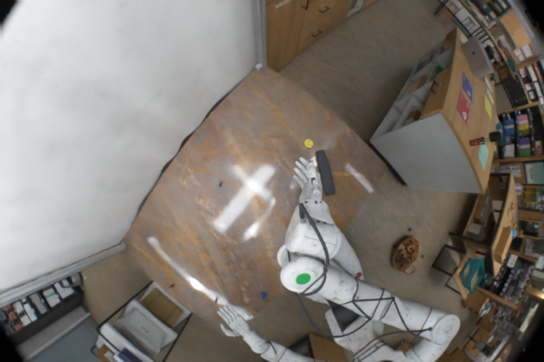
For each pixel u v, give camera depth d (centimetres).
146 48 25.9
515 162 69.6
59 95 13.7
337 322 54.7
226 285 71.8
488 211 102.2
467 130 53.2
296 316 140.2
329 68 144.7
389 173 142.8
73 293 120.1
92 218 42.7
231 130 73.1
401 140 99.4
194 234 72.2
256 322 140.1
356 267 103.8
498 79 148.1
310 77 144.5
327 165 70.5
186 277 71.8
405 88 133.6
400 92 134.3
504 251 53.2
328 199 72.5
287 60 129.8
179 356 138.2
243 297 71.6
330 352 116.0
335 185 72.6
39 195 16.6
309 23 98.8
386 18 147.0
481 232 98.0
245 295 71.7
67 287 105.5
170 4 21.4
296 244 28.9
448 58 74.1
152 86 36.1
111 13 12.3
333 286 30.6
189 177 72.7
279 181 72.7
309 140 66.0
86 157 29.7
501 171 94.1
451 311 137.9
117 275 140.7
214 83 61.1
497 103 145.9
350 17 146.5
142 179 61.6
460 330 135.0
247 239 72.2
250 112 73.2
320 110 73.2
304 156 72.8
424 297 139.6
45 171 17.1
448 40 67.5
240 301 71.6
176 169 72.8
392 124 132.8
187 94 52.1
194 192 72.6
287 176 72.7
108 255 57.1
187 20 28.7
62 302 86.5
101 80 21.9
